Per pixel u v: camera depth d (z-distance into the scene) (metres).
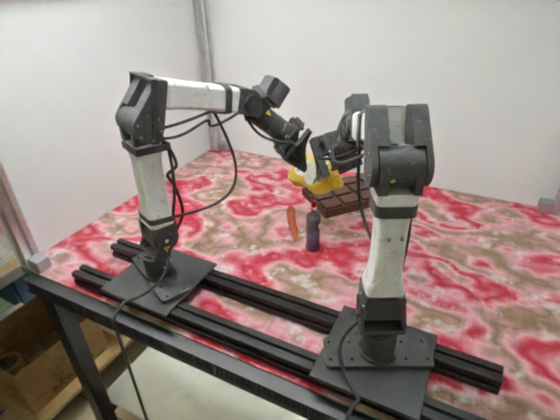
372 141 0.577
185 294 0.915
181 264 1.009
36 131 1.047
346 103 0.903
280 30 1.403
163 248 0.897
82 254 1.129
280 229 1.216
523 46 1.115
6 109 0.969
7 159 0.997
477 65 1.186
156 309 0.877
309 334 0.868
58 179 1.134
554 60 1.099
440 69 1.235
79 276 0.988
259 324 0.895
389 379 0.719
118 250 1.086
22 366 1.564
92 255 1.124
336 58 1.362
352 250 1.120
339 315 0.852
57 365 1.505
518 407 0.718
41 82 1.031
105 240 1.185
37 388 1.450
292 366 0.768
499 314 0.907
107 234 1.211
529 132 1.209
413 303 0.941
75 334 1.237
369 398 0.688
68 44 1.073
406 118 0.614
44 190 1.103
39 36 1.001
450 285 0.991
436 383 0.762
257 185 1.463
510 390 0.747
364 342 0.733
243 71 1.546
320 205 1.279
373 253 0.668
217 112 0.900
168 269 0.946
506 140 1.247
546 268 1.039
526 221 1.227
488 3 1.104
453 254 1.096
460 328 0.875
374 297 0.682
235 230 1.216
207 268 0.993
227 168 1.591
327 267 1.059
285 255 1.106
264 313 0.923
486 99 1.218
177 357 0.871
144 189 0.832
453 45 1.189
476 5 1.118
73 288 1.009
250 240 1.170
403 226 0.620
